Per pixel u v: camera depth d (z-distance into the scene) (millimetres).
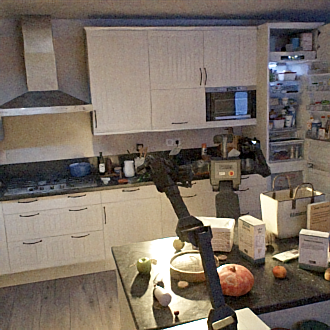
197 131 4486
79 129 4129
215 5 3569
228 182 3515
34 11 3477
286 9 3911
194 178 3911
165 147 4419
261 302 1593
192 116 4048
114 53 3727
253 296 1642
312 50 4131
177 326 1436
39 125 4016
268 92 3978
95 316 3135
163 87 3911
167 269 1924
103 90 3761
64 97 3680
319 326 1833
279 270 1774
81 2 3215
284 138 4698
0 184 3902
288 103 4441
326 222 2180
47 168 4103
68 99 3662
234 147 4573
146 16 3947
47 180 3871
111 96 3793
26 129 3989
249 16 4210
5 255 3574
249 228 1931
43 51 3677
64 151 4129
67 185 3729
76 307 3280
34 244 3626
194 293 1687
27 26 3603
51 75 3730
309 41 4088
